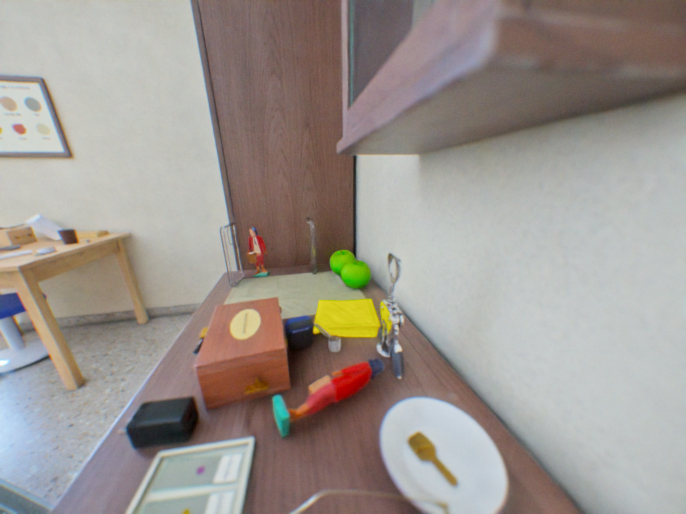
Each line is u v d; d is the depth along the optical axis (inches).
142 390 12.80
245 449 9.69
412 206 17.86
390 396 12.04
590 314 7.56
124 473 9.11
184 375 13.73
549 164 8.36
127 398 49.60
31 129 59.81
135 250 73.28
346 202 31.95
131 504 8.22
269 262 32.56
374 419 10.89
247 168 28.39
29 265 43.33
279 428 10.33
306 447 9.81
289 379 12.45
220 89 25.51
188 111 64.85
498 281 10.85
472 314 12.64
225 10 23.62
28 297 44.72
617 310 6.92
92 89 59.84
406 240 19.25
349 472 8.93
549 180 8.40
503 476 7.92
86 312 76.34
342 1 12.53
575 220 7.74
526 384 9.93
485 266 11.51
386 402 11.72
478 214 11.67
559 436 8.82
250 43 24.78
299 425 10.71
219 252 78.23
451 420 10.09
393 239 21.71
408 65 6.73
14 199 63.86
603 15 4.32
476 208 11.76
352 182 31.26
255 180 28.97
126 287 76.21
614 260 6.89
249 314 14.72
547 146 8.38
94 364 59.49
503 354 10.92
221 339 12.41
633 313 6.60
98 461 9.54
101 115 61.73
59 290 72.85
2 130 58.90
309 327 15.16
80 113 60.84
